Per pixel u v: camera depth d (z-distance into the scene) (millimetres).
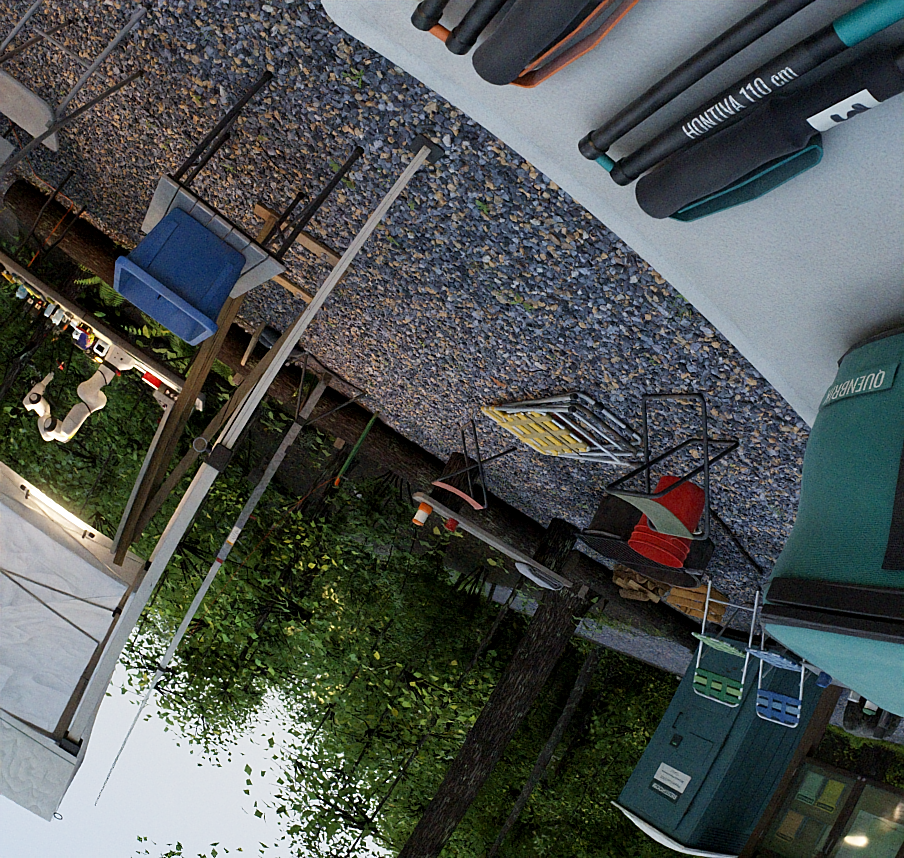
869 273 337
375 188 2020
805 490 366
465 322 2650
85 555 3861
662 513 2193
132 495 2215
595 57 315
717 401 2119
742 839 4778
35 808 1137
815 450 365
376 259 2527
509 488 5047
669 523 2245
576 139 388
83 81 1524
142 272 1546
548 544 5051
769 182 315
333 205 2270
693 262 438
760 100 279
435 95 1468
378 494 6655
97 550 3901
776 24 215
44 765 1165
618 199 422
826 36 204
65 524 3822
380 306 2970
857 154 268
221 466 1416
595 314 2054
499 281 2185
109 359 3478
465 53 338
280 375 4919
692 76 270
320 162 2034
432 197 1910
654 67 300
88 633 2814
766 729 4867
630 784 5495
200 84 1861
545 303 2171
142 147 2554
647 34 281
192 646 6515
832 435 352
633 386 2387
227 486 6671
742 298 441
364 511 6449
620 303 1925
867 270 336
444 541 9395
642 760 5582
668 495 2925
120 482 7780
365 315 3183
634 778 5507
